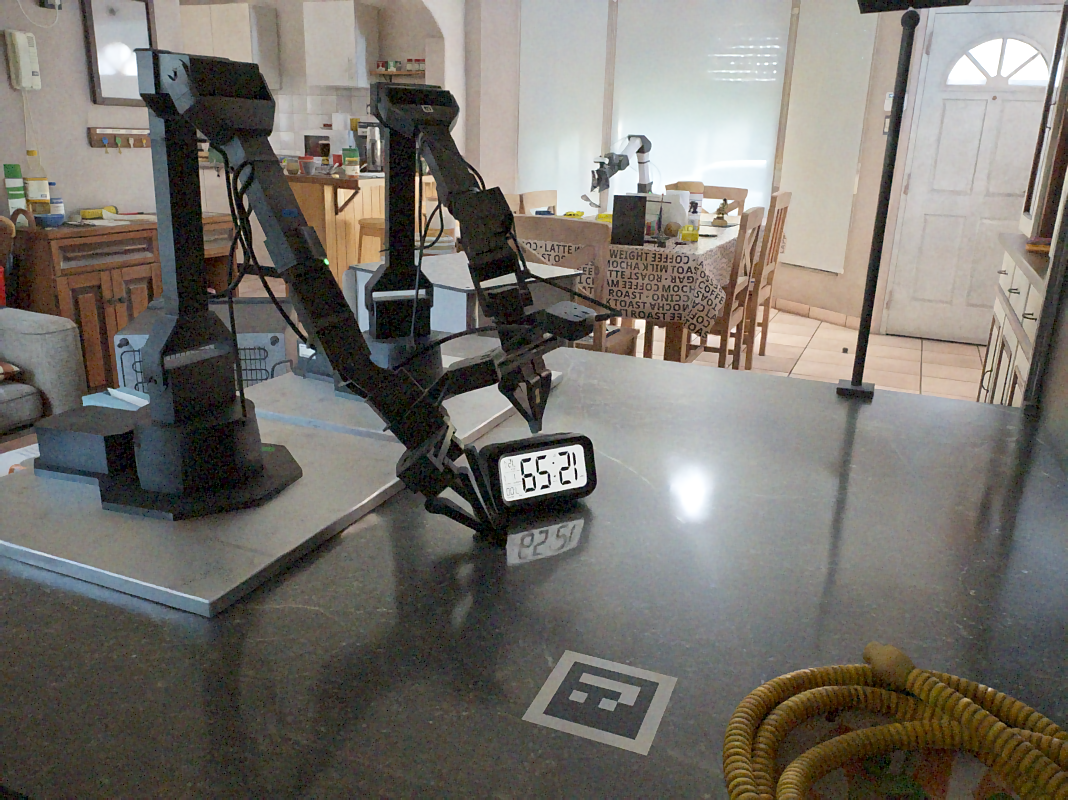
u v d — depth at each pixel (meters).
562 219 3.069
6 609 0.712
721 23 6.090
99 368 3.441
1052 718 0.625
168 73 0.759
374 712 0.604
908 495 1.017
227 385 0.938
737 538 0.890
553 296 2.158
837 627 0.732
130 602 0.730
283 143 7.209
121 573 0.743
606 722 0.602
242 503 0.874
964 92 5.147
